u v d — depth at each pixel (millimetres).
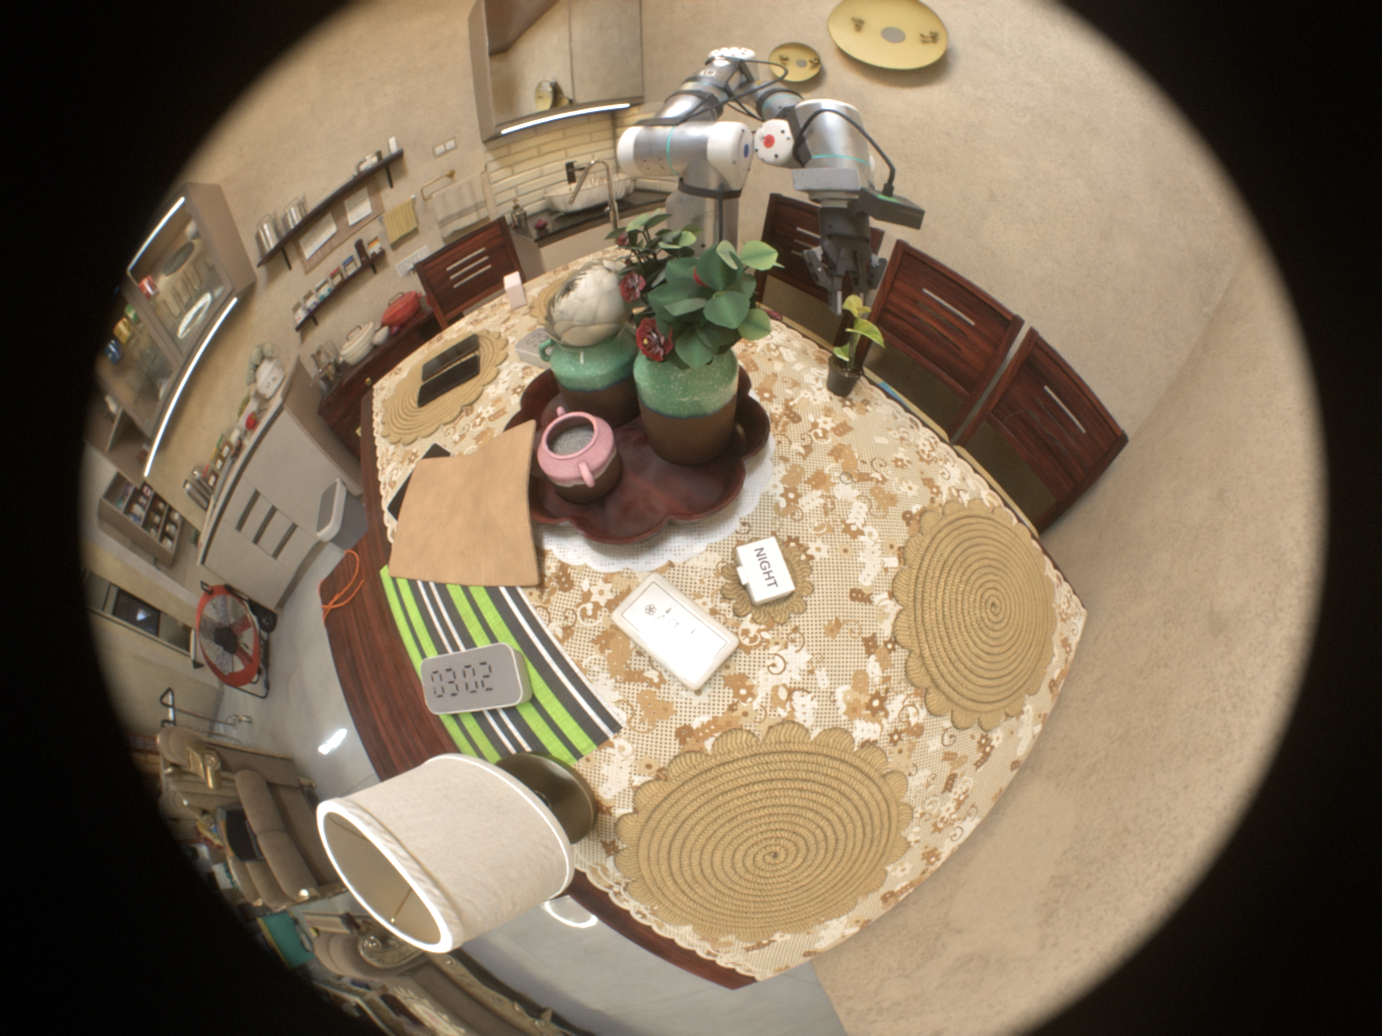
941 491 486
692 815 291
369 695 559
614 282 354
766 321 279
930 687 350
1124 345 331
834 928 178
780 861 254
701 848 268
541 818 172
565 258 1237
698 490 477
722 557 444
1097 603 364
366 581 714
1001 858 140
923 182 553
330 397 901
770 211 918
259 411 592
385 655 623
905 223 272
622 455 504
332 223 453
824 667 378
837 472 500
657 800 299
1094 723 187
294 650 897
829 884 226
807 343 639
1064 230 298
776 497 482
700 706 361
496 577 419
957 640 373
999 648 359
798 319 1369
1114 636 258
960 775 287
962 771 289
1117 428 419
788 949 162
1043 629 361
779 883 235
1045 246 393
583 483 424
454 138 599
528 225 1196
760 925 195
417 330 1111
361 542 771
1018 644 357
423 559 429
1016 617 377
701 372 365
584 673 376
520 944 364
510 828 139
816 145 280
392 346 1044
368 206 564
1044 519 737
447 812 112
